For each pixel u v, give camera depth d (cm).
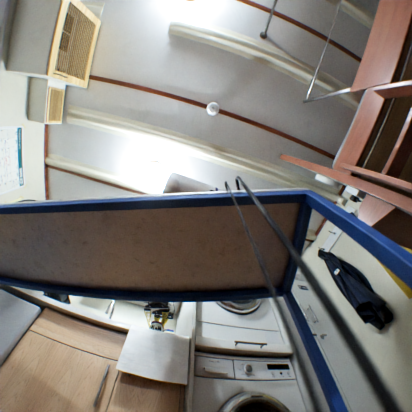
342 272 120.5
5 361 45.1
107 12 102.8
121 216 41.2
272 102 131.6
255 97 130.4
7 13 60.9
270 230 42.6
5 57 75.4
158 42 114.2
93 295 50.0
